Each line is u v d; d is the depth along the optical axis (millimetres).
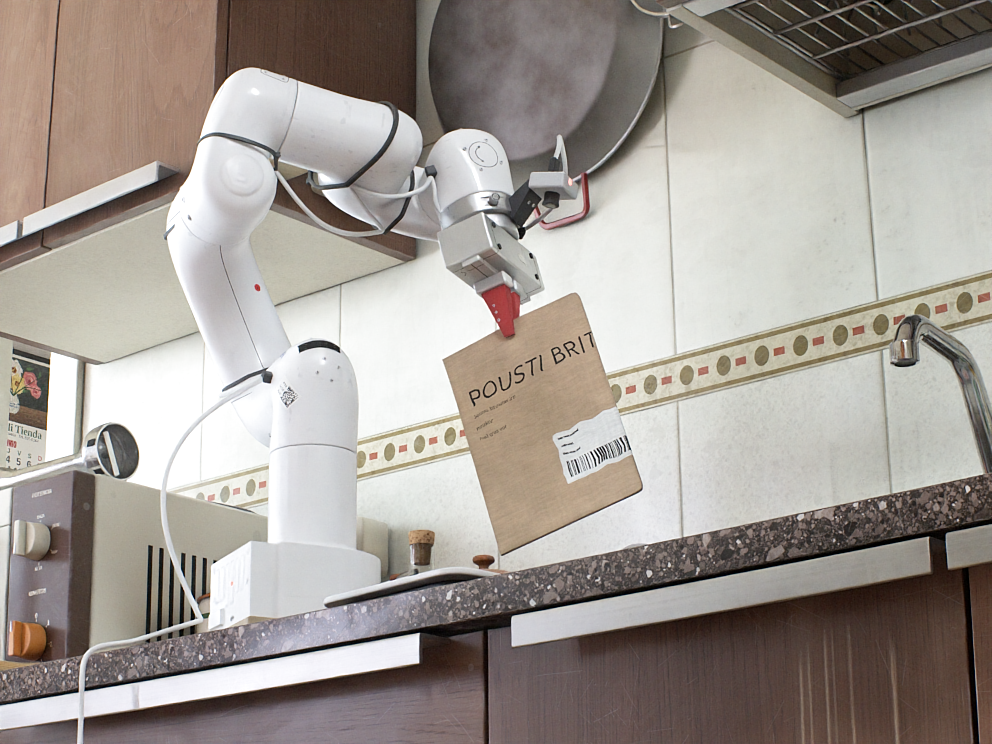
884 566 1335
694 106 2338
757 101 2282
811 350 2161
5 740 1939
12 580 2303
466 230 2013
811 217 2200
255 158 1981
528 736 1535
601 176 2404
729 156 2290
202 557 2387
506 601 1552
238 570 1865
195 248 2046
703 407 2235
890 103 2166
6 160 2605
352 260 2566
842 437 2113
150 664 1796
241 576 1855
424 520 2461
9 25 2676
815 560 1370
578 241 2405
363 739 1642
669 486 2241
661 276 2314
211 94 2360
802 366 2163
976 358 2032
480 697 1574
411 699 1618
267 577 1845
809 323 2170
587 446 1955
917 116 2140
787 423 2160
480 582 1573
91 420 2919
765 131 2265
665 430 2261
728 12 2020
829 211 2186
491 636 1581
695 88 2343
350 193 2074
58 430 2942
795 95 2249
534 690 1542
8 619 2292
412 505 2479
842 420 2117
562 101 2373
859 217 2160
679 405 2257
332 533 1898
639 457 2276
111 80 2495
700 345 2257
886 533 1356
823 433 2129
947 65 2077
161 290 2654
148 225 2450
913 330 1717
